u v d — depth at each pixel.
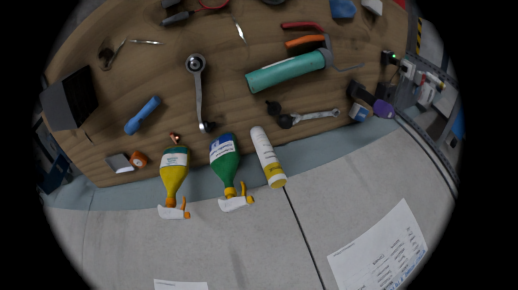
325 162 0.550
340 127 0.683
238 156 0.450
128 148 0.451
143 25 0.231
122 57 0.261
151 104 0.354
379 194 0.386
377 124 0.652
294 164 0.570
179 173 0.420
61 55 0.127
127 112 0.367
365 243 0.282
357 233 0.319
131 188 0.567
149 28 0.243
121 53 0.253
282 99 0.483
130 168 0.503
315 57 0.346
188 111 0.432
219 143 0.488
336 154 0.567
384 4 0.240
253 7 0.276
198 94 0.381
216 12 0.269
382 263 0.203
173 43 0.292
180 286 0.263
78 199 0.491
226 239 0.392
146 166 0.532
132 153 0.471
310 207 0.431
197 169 0.619
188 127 0.469
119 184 0.589
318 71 0.437
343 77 0.470
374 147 0.546
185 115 0.438
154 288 0.239
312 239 0.351
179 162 0.442
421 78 0.428
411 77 0.412
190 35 0.292
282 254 0.336
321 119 0.590
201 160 0.583
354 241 0.302
